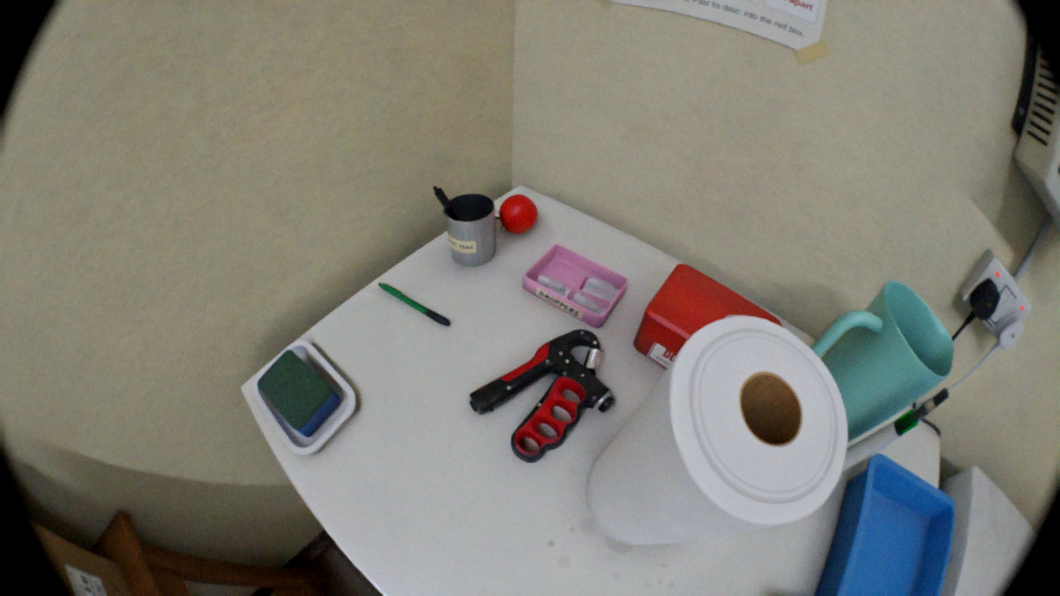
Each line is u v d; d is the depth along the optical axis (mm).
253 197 296
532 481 305
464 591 224
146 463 223
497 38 458
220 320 313
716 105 371
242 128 246
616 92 450
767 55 286
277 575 471
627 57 403
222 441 358
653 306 364
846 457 230
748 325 170
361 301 447
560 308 449
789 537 241
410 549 247
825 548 220
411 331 419
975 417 216
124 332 188
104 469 144
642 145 480
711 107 377
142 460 216
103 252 145
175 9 105
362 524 256
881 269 318
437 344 409
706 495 111
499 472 309
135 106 125
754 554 236
